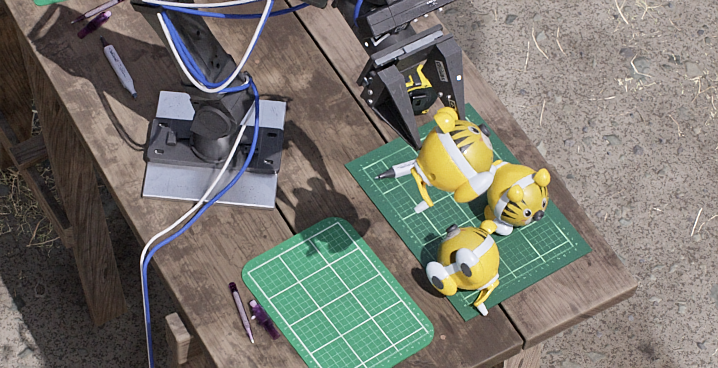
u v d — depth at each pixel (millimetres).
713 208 3305
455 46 1901
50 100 2710
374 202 2304
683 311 3171
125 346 3092
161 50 2443
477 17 3557
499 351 2185
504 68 3483
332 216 2292
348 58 2445
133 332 3109
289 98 2401
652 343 3130
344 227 2280
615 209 3296
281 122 2365
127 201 2295
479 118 2389
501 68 3482
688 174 3349
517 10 3572
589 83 3469
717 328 3153
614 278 2252
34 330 3104
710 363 3110
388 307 2213
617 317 3159
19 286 3155
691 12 3589
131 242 3218
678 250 3247
